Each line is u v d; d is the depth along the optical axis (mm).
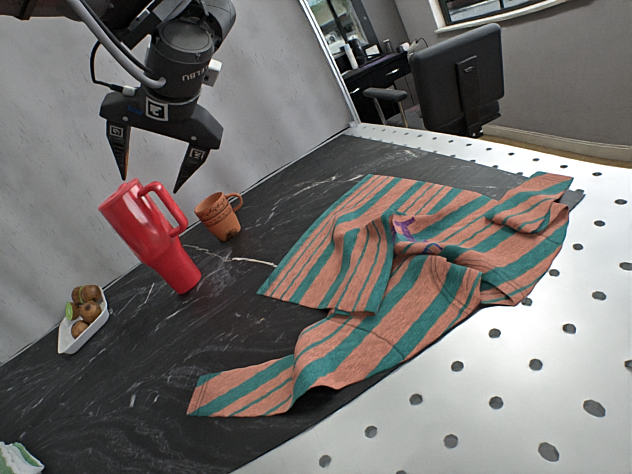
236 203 887
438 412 242
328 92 943
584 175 365
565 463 171
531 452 183
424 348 300
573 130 1593
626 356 199
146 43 694
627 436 169
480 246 362
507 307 288
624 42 1185
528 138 1951
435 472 203
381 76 2177
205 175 904
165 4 204
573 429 182
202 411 348
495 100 1292
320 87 929
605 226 291
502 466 185
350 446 252
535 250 316
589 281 257
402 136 751
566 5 1273
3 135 633
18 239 731
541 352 235
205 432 323
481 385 242
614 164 1422
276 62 844
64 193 743
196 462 292
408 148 675
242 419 320
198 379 399
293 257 532
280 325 419
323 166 810
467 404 235
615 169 345
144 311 628
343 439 260
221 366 402
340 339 353
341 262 455
